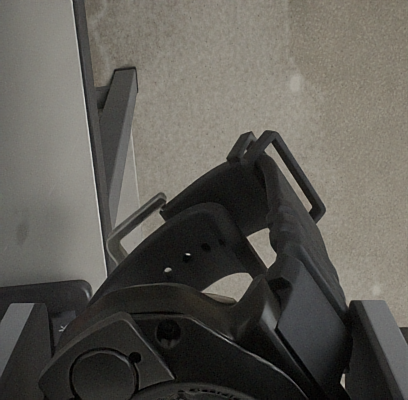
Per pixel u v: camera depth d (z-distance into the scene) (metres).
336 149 1.416
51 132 0.437
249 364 0.115
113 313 0.115
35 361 0.135
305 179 0.175
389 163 1.430
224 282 1.493
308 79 1.370
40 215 0.453
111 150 0.889
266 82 1.368
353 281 1.506
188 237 0.181
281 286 0.126
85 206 0.452
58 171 0.444
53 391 0.114
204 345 0.113
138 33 1.329
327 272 0.142
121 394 0.114
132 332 0.110
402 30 1.350
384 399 0.116
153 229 1.450
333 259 1.489
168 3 1.315
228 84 1.366
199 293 0.121
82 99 0.431
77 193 0.449
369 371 0.127
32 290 0.457
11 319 0.135
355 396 0.139
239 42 1.343
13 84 0.427
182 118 1.382
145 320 0.111
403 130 1.410
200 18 1.326
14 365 0.120
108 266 0.466
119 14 1.317
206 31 1.334
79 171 0.445
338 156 1.420
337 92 1.381
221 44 1.342
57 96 0.430
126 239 1.294
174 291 0.117
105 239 0.461
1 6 0.413
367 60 1.364
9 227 0.454
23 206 0.450
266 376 0.116
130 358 0.113
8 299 0.452
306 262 0.133
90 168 0.445
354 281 1.506
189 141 1.397
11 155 0.440
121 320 0.109
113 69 1.347
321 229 1.467
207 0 1.317
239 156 0.177
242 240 0.160
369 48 1.358
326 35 1.346
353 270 1.498
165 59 1.346
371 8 1.335
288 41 1.346
